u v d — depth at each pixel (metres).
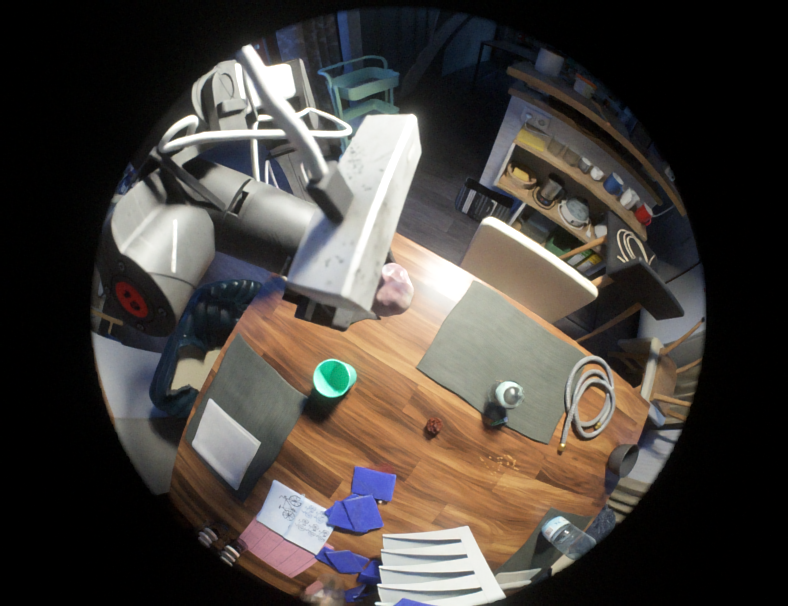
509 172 1.022
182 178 0.065
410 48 1.417
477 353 0.545
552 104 0.704
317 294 0.071
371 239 0.076
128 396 0.519
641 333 1.201
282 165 0.299
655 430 0.884
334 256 0.071
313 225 0.076
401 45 1.293
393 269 0.222
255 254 0.129
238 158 1.771
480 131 1.829
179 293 0.073
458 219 1.528
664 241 1.119
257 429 0.491
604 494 0.412
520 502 0.441
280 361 0.539
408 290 0.223
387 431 0.500
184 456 0.449
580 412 0.500
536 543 0.386
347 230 0.073
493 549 0.397
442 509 0.445
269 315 0.570
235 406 0.504
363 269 0.076
